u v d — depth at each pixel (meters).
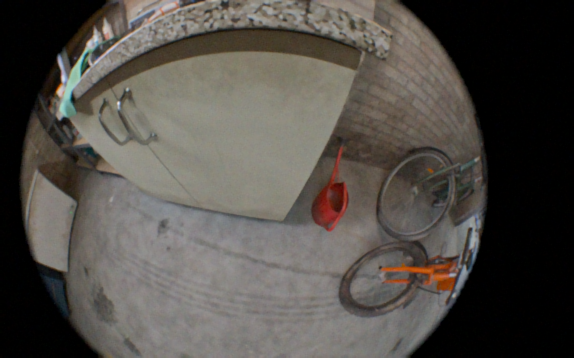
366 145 0.868
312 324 0.558
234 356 0.454
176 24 0.069
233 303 0.653
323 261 0.746
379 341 0.323
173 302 0.630
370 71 0.428
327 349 0.429
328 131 0.215
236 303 0.653
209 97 0.194
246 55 0.132
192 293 0.672
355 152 0.961
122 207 0.917
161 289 0.664
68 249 0.596
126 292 0.604
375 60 0.362
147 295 0.627
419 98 0.370
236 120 0.231
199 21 0.071
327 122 0.200
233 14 0.067
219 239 0.830
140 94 0.182
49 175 0.529
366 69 0.430
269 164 0.327
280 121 0.219
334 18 0.053
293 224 0.860
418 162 0.779
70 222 0.729
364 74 0.459
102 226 0.828
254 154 0.304
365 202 0.897
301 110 0.193
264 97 0.185
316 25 0.066
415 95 0.376
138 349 0.326
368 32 0.050
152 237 0.822
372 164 1.017
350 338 0.439
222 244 0.816
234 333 0.552
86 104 0.169
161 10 0.066
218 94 0.189
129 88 0.166
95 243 0.745
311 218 0.871
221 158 0.334
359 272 0.682
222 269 0.749
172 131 0.269
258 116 0.218
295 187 0.400
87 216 0.857
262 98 0.187
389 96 0.490
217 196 0.558
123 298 0.572
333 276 0.696
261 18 0.070
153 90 0.178
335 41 0.093
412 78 0.307
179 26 0.072
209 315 0.609
